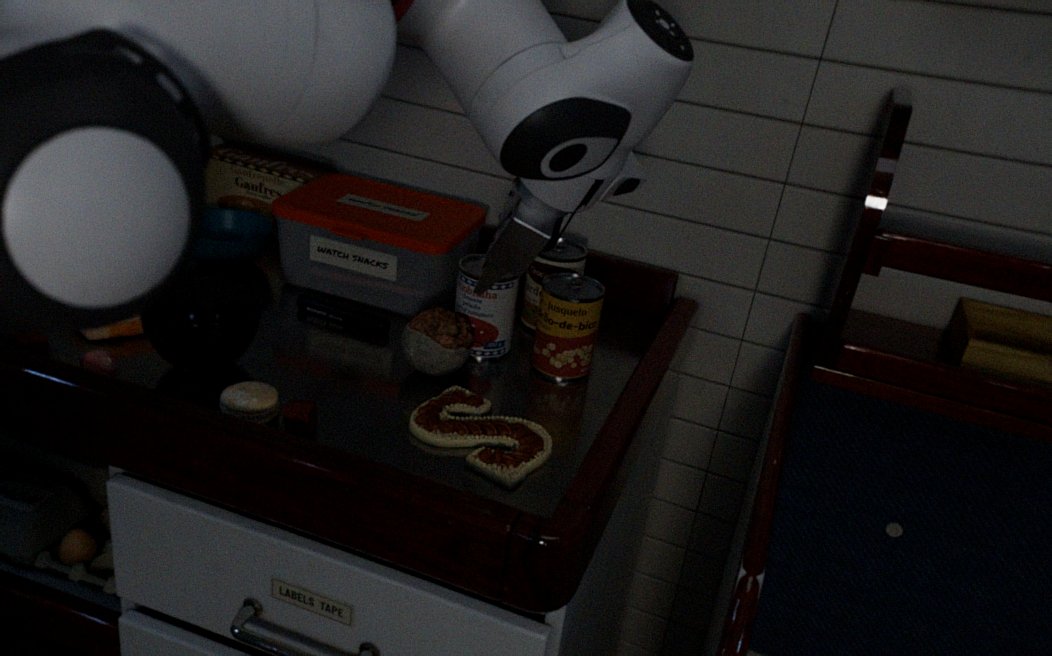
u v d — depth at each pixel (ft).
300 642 2.918
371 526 2.567
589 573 2.859
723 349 4.026
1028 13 3.171
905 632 3.891
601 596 3.398
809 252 3.724
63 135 1.043
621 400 3.083
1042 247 3.431
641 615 4.809
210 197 4.337
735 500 4.320
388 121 4.153
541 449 2.922
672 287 3.941
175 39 1.293
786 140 3.579
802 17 3.390
